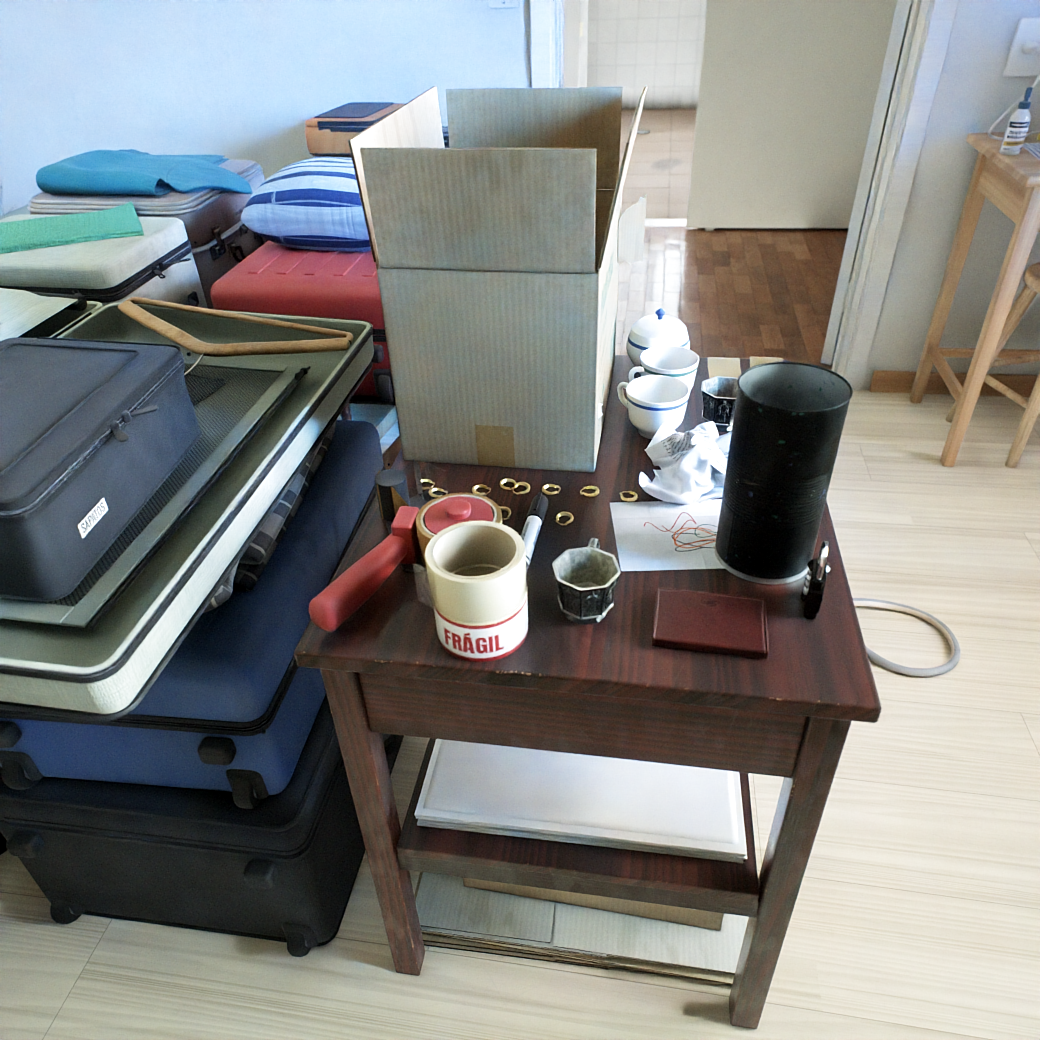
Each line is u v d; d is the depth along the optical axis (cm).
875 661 160.7
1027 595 176.0
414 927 111.0
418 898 121.7
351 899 125.7
